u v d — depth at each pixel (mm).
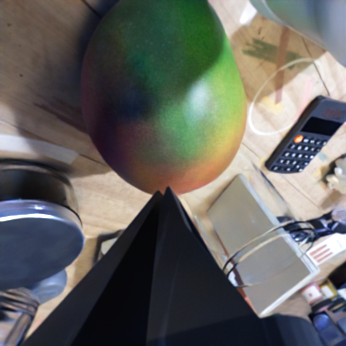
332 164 407
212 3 190
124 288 85
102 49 134
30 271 220
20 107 189
